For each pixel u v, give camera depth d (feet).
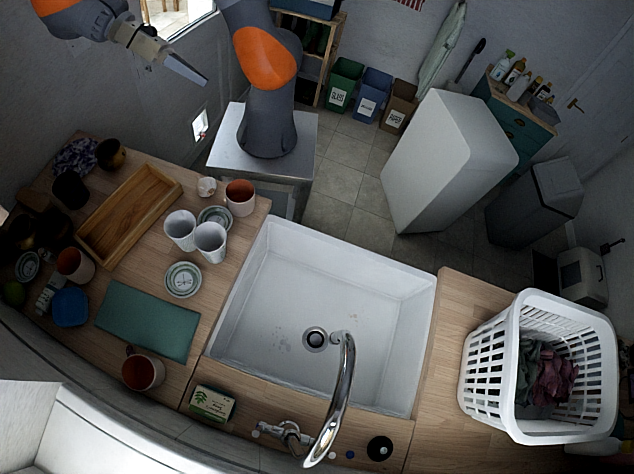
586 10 3.752
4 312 1.364
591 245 6.639
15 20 1.289
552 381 1.873
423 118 5.018
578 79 5.154
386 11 5.895
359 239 6.165
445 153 4.511
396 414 2.236
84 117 2.720
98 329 1.858
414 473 1.778
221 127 3.532
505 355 1.694
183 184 2.617
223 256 2.293
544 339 2.369
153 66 3.541
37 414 0.895
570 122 6.241
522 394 1.816
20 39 1.442
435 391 2.144
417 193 5.461
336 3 5.968
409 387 2.332
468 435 1.980
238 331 2.910
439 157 4.684
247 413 1.838
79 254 1.998
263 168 3.340
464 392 2.038
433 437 1.946
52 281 1.861
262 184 6.352
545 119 5.560
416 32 6.117
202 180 2.442
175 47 3.791
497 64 5.657
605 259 5.948
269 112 2.939
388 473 1.761
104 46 2.488
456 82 6.541
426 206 5.195
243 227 2.534
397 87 7.578
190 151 5.949
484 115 4.548
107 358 1.778
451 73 6.724
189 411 1.754
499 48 5.598
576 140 6.570
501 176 4.554
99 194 2.384
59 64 2.020
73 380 1.206
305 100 7.974
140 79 3.416
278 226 2.799
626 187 5.658
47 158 2.388
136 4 2.575
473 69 6.372
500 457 1.893
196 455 1.176
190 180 2.652
